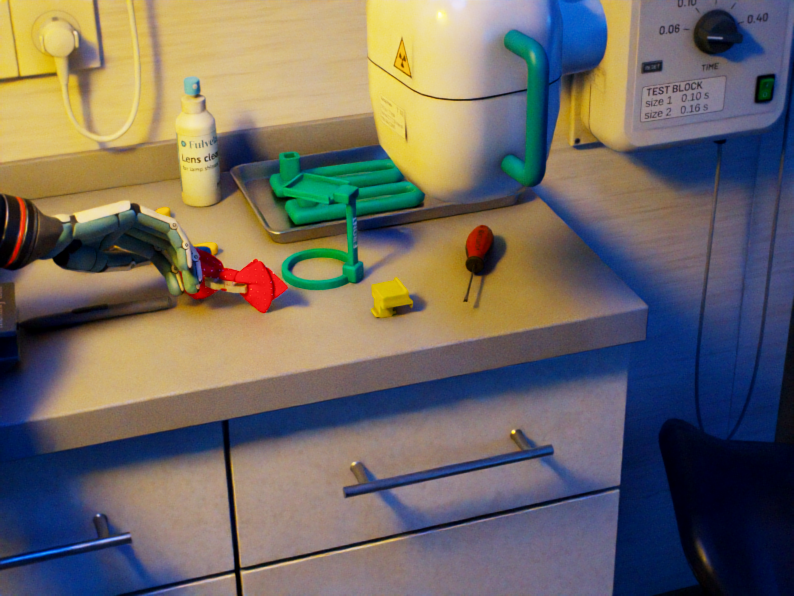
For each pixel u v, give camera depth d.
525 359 1.309
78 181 1.561
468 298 1.345
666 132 1.674
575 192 1.786
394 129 1.143
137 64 1.501
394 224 1.482
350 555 1.378
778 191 1.817
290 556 1.355
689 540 1.577
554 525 1.444
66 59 1.471
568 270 1.391
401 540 1.390
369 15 1.140
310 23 1.576
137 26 1.516
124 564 1.299
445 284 1.370
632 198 1.817
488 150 1.104
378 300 1.308
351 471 1.331
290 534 1.343
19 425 1.176
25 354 1.268
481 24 1.055
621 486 2.037
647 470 2.039
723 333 1.967
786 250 1.936
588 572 1.489
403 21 1.087
